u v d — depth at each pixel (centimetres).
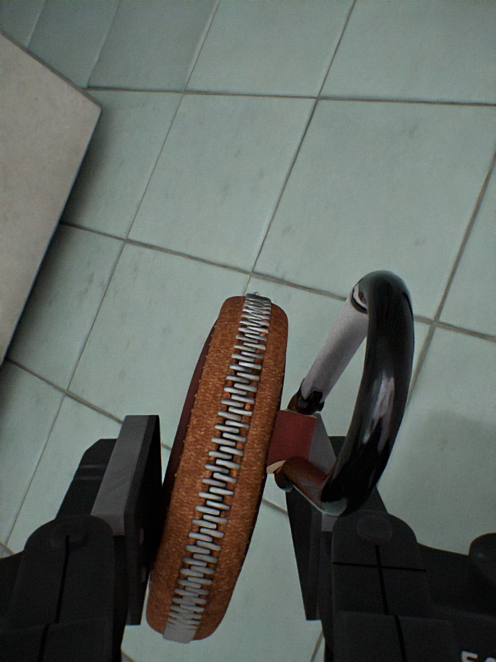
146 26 43.9
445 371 25.9
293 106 34.4
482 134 27.7
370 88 31.8
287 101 34.7
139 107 42.0
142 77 42.7
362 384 5.3
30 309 43.1
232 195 35.2
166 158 39.2
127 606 9.4
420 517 25.0
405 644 6.0
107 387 37.0
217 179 36.2
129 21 45.3
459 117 28.5
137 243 39.0
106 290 39.5
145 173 40.0
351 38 33.3
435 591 8.1
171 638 12.2
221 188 35.9
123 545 9.0
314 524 9.2
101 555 8.0
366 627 6.2
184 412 11.7
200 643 29.1
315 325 30.0
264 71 36.3
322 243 31.0
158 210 38.4
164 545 10.3
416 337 27.0
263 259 32.8
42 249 39.4
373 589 7.4
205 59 39.5
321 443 11.1
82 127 39.3
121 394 36.2
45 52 50.8
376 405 5.2
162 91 41.4
